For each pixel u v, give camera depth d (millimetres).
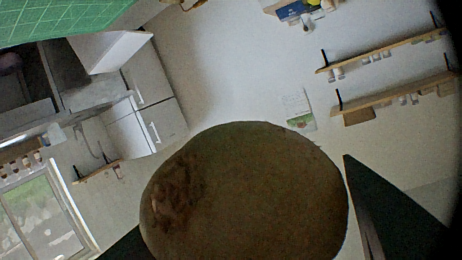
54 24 460
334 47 1679
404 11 1185
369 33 1453
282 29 1891
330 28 1644
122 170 2705
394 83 1441
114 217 2481
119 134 2532
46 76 1662
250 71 2195
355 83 1662
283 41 1923
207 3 2198
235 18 2099
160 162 3120
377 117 1614
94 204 2364
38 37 476
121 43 1575
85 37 1614
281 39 1927
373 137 1678
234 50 2216
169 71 2720
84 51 1647
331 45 1688
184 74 2622
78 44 1655
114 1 489
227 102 2437
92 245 2297
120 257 59
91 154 2324
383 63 1457
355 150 1811
